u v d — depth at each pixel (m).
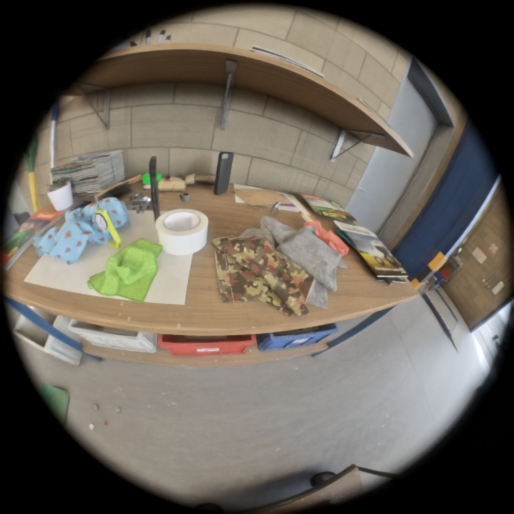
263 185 0.761
